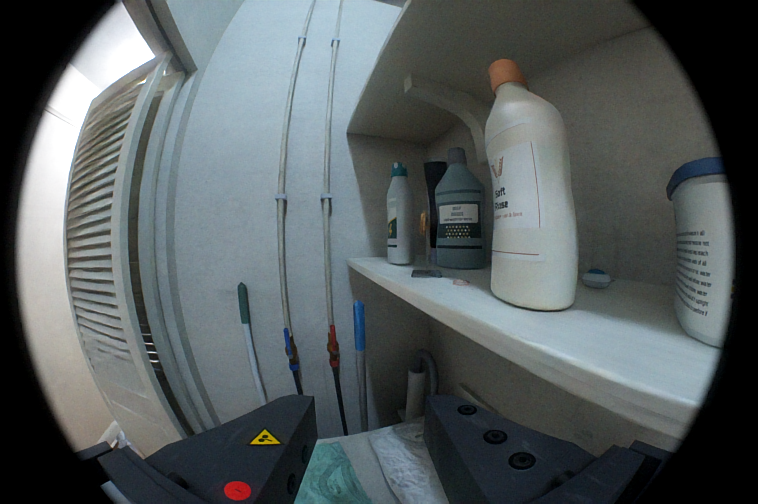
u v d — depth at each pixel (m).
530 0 0.088
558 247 0.117
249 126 0.512
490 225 0.460
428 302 0.197
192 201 0.476
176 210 0.459
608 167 0.176
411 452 0.351
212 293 0.514
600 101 0.148
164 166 0.392
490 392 0.430
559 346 0.078
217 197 0.504
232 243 0.529
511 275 0.151
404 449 0.362
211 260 0.510
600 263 0.211
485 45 0.218
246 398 0.551
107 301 0.239
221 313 0.525
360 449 0.394
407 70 0.322
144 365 0.272
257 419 0.054
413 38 0.233
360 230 0.645
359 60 0.597
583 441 0.153
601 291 0.144
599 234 0.211
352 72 0.594
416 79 0.335
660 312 0.056
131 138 0.230
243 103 0.494
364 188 0.640
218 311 0.522
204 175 0.482
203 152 0.472
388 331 0.696
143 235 0.357
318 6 0.506
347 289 0.644
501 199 0.163
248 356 0.516
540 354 0.082
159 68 0.217
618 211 0.173
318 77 0.561
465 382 0.531
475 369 0.497
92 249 0.219
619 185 0.164
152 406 0.270
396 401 0.731
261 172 0.541
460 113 0.395
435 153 0.655
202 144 0.467
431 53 0.267
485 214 0.474
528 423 0.295
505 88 0.143
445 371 0.634
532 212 0.131
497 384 0.413
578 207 0.246
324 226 0.575
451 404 0.071
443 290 0.220
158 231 0.404
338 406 0.657
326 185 0.566
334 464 0.332
